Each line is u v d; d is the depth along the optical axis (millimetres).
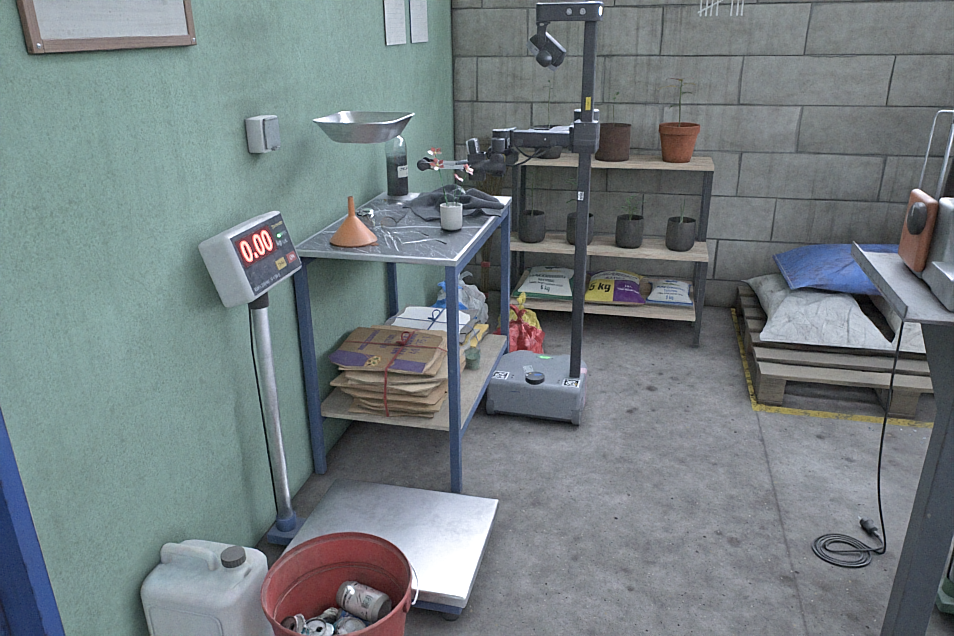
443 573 1814
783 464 2421
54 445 1326
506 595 1883
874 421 2671
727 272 3670
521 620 1804
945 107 3189
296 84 2096
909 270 1596
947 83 3152
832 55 3214
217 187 1755
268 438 1946
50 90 1255
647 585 1911
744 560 1995
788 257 3312
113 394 1464
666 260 3720
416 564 1845
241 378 1930
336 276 2471
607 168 3626
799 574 1943
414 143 3155
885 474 2362
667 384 2960
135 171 1476
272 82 1966
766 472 2380
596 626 1784
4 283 1196
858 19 3144
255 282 1674
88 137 1347
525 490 2303
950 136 1537
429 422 2274
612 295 3380
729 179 3506
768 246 3577
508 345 2925
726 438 2574
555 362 2790
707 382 2972
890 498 2245
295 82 2090
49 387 1304
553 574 1953
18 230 1214
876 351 2920
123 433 1502
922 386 2641
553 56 2207
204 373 1764
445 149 3627
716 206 3565
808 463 2425
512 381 2651
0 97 1162
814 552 2018
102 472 1452
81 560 1415
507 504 2237
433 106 3380
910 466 2403
